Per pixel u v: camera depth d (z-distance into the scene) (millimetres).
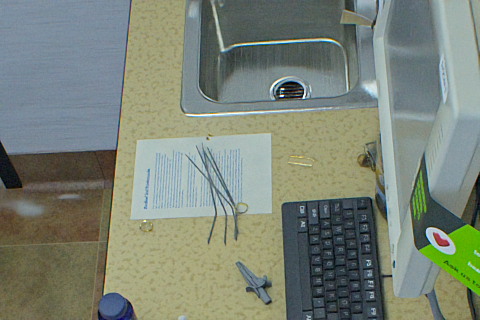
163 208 1529
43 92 2359
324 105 1611
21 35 2188
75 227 2616
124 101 1650
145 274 1468
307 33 1885
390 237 1035
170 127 1613
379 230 1480
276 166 1556
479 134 767
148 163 1577
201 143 1591
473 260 841
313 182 1535
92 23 2158
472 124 754
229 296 1438
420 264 944
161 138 1602
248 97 1834
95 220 2623
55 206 2656
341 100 1615
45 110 2419
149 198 1540
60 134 2504
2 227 2632
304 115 1607
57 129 2486
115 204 1539
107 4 2108
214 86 1823
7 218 2647
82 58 2256
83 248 2579
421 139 897
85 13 2131
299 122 1600
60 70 2291
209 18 1810
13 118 2445
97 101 2391
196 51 1696
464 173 813
